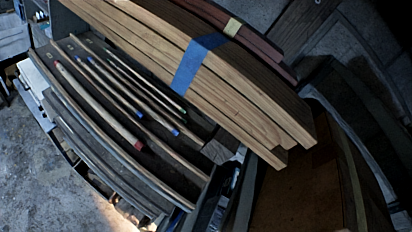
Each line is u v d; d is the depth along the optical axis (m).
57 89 0.371
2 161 0.856
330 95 0.388
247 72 0.173
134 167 0.374
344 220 0.134
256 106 0.175
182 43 0.171
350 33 0.275
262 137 0.195
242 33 0.274
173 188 0.390
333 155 0.233
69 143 0.846
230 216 0.299
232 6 0.376
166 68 0.200
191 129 0.537
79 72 0.435
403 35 0.200
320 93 0.401
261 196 0.349
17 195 0.815
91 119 0.370
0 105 1.009
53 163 1.178
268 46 0.268
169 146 0.460
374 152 0.391
